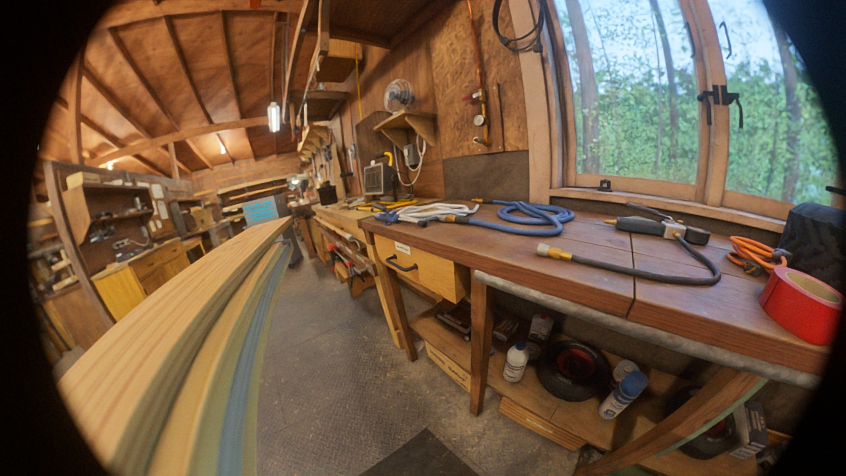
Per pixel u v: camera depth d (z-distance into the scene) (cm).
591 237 35.3
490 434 58.9
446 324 93.4
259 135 342.5
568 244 33.3
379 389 84.5
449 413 70.9
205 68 116.6
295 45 64.9
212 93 162.5
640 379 30.7
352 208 104.3
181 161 246.6
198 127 193.0
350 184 209.2
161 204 141.2
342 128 185.8
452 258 39.2
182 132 173.4
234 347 9.5
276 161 470.6
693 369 32.1
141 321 6.2
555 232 36.9
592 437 32.6
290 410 66.2
